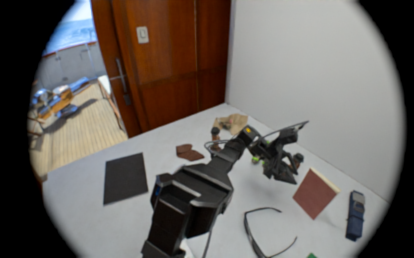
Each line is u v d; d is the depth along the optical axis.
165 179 0.217
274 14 0.700
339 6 0.495
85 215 0.512
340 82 0.600
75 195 0.568
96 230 0.477
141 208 0.556
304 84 0.722
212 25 1.238
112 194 0.579
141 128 1.288
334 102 0.646
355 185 0.649
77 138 2.042
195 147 0.816
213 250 0.462
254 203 0.590
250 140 0.410
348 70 0.562
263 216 0.551
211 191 0.241
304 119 0.784
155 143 0.829
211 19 1.206
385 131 0.522
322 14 0.554
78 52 3.329
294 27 0.658
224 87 1.665
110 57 0.965
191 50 1.234
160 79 1.184
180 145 0.818
